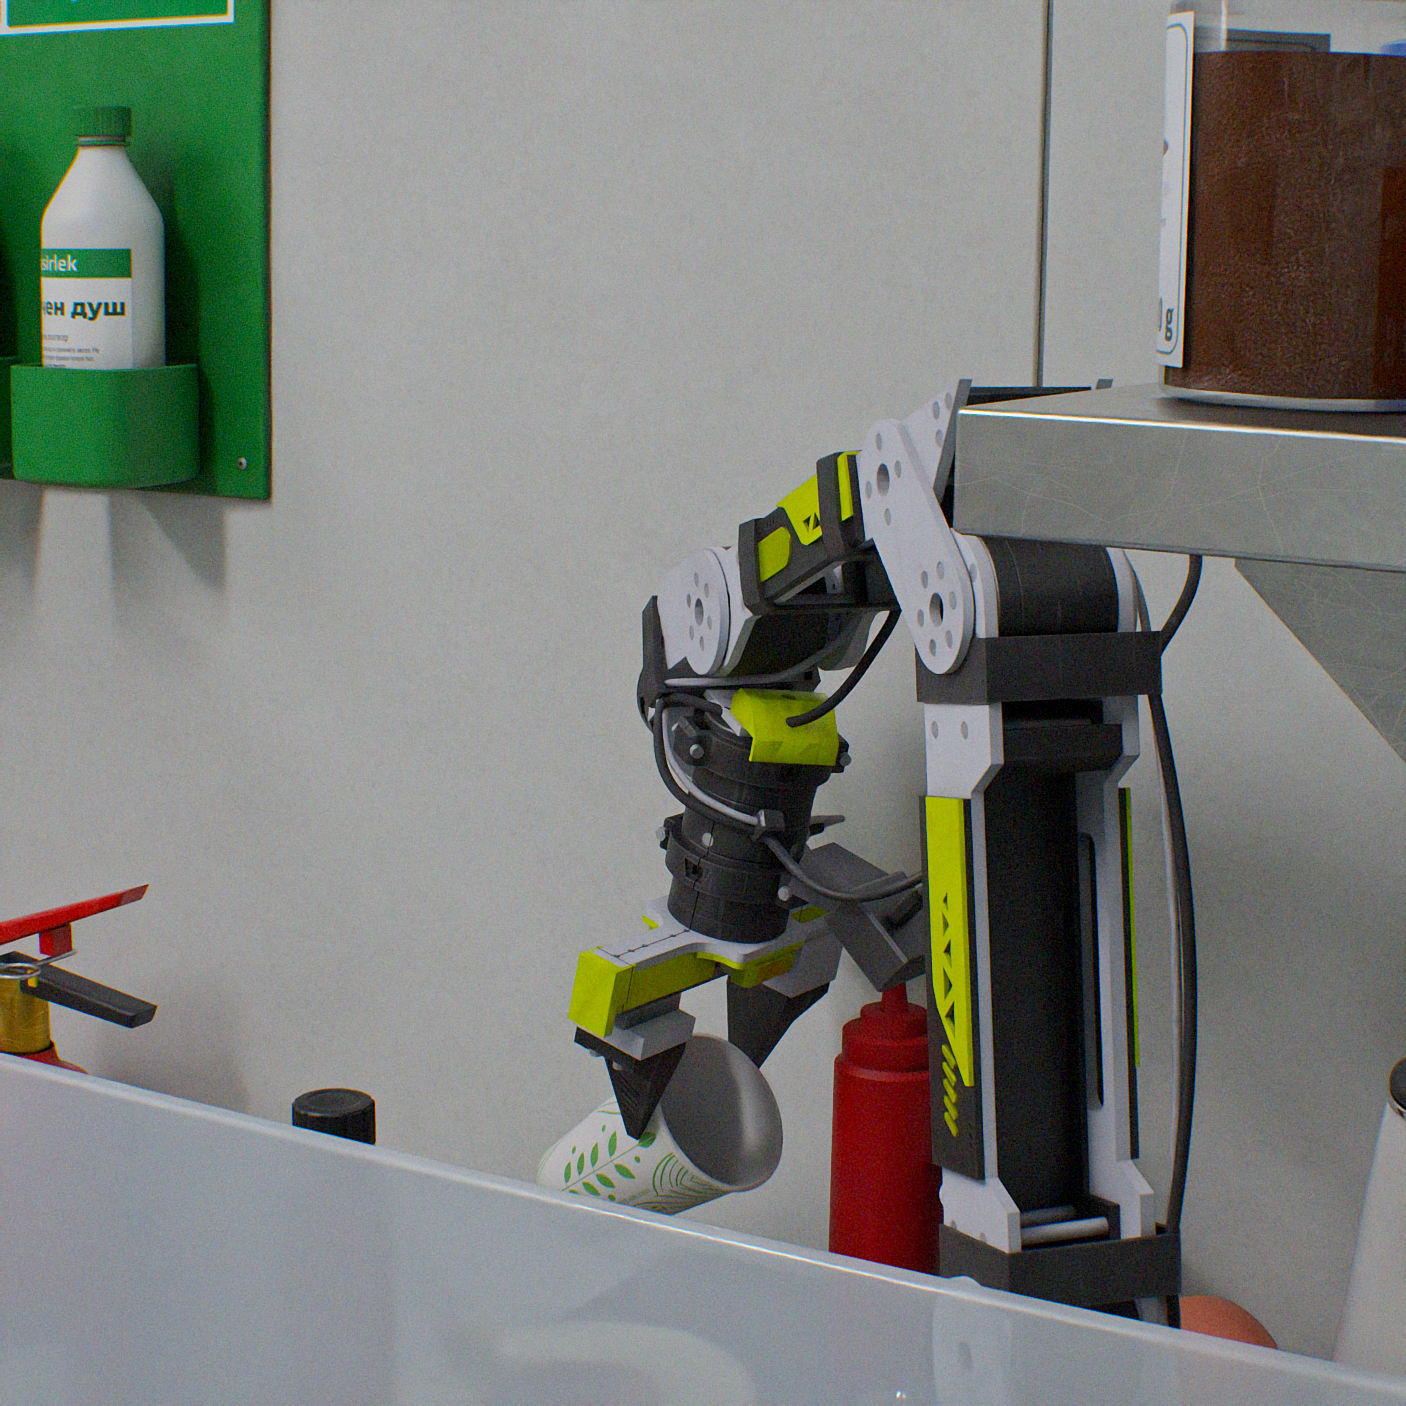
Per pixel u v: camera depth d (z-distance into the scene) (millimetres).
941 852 914
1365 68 561
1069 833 940
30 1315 1485
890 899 1143
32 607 1564
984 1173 904
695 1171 1194
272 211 1427
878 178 1244
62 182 1411
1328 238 568
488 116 1348
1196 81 582
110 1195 1510
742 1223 1375
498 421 1374
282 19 1405
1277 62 565
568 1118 1422
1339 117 563
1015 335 1221
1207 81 578
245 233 1429
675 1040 1166
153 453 1419
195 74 1430
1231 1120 1228
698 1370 1142
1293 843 1191
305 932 1495
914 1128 1204
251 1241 1555
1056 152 1197
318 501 1442
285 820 1489
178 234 1453
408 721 1434
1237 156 574
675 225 1303
